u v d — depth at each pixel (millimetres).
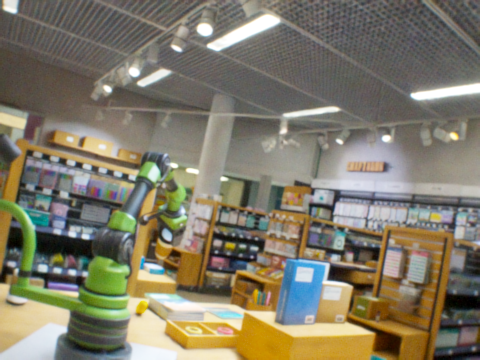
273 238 4847
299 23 4728
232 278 6027
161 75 7634
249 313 1224
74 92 8436
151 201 2990
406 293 3109
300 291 1182
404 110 6802
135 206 959
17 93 7779
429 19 3998
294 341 1045
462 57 4579
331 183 8750
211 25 3063
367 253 5596
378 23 4298
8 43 7283
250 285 4650
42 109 8074
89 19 5658
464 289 3140
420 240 3252
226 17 4943
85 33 6188
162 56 6684
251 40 5409
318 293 1233
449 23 3897
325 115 8138
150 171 1018
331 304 1286
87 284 869
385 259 3481
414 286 3180
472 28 3920
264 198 9279
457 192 6325
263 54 5796
